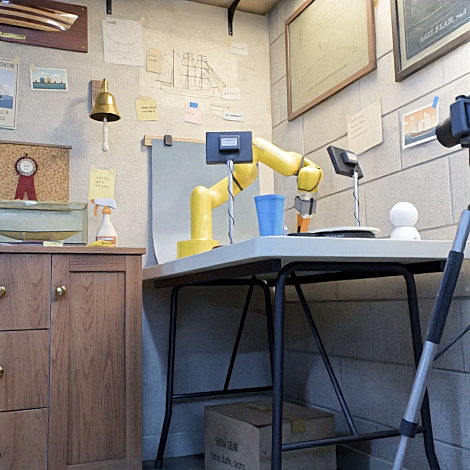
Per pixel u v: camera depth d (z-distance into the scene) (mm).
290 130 2532
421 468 1723
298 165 2129
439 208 1676
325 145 2267
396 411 1832
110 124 2400
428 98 1730
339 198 2160
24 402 1740
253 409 2005
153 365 2351
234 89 2646
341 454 2089
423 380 1046
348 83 2093
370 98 1998
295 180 2479
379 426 1910
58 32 2344
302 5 2423
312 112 2360
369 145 1986
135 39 2486
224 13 2677
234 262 1432
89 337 1844
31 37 2299
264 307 2579
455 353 1607
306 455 1809
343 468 2075
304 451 1807
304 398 2365
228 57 2657
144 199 2419
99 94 2240
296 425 1800
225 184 2254
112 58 2434
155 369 2352
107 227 2206
